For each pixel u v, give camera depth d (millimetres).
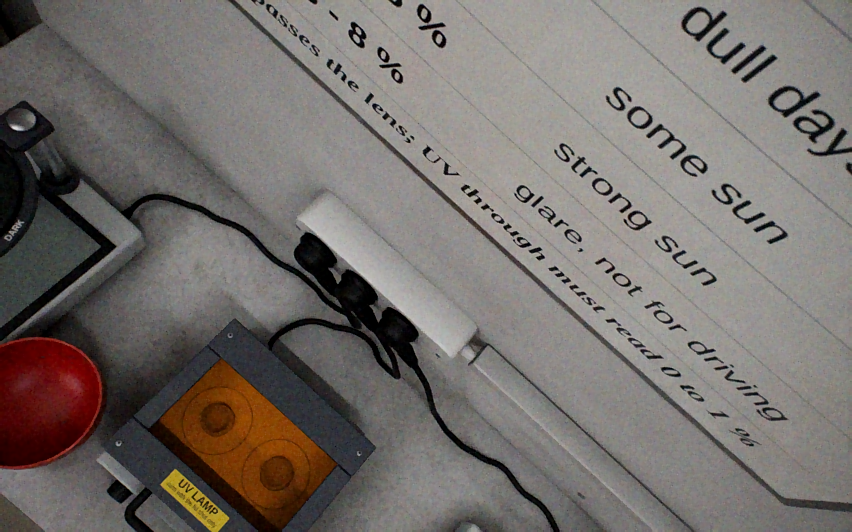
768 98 280
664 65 300
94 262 791
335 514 834
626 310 461
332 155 616
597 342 540
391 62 433
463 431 893
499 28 348
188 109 785
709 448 546
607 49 313
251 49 571
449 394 901
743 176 316
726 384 448
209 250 880
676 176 342
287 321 878
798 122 279
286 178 738
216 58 631
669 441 584
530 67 354
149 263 860
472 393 855
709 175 328
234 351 756
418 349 872
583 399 639
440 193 514
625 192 375
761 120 289
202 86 705
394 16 398
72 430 774
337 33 450
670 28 285
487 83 385
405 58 420
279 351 867
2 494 769
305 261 670
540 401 690
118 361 824
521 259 504
